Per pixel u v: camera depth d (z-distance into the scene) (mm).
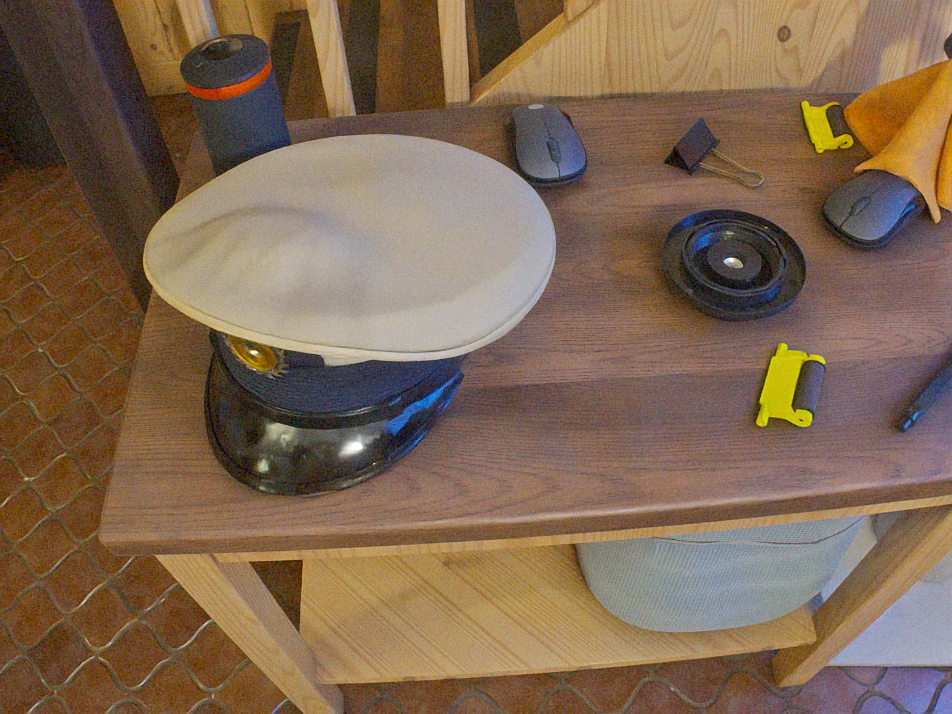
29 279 1530
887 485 497
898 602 1049
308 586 942
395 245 480
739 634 880
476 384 560
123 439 545
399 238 486
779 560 727
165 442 542
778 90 787
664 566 733
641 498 501
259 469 510
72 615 1108
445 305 440
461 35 734
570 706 1011
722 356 564
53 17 659
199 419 552
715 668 1028
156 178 839
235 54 574
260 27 1763
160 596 1125
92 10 683
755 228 600
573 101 749
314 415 495
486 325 453
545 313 595
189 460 533
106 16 714
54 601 1123
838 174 675
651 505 498
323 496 513
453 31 730
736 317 556
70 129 756
